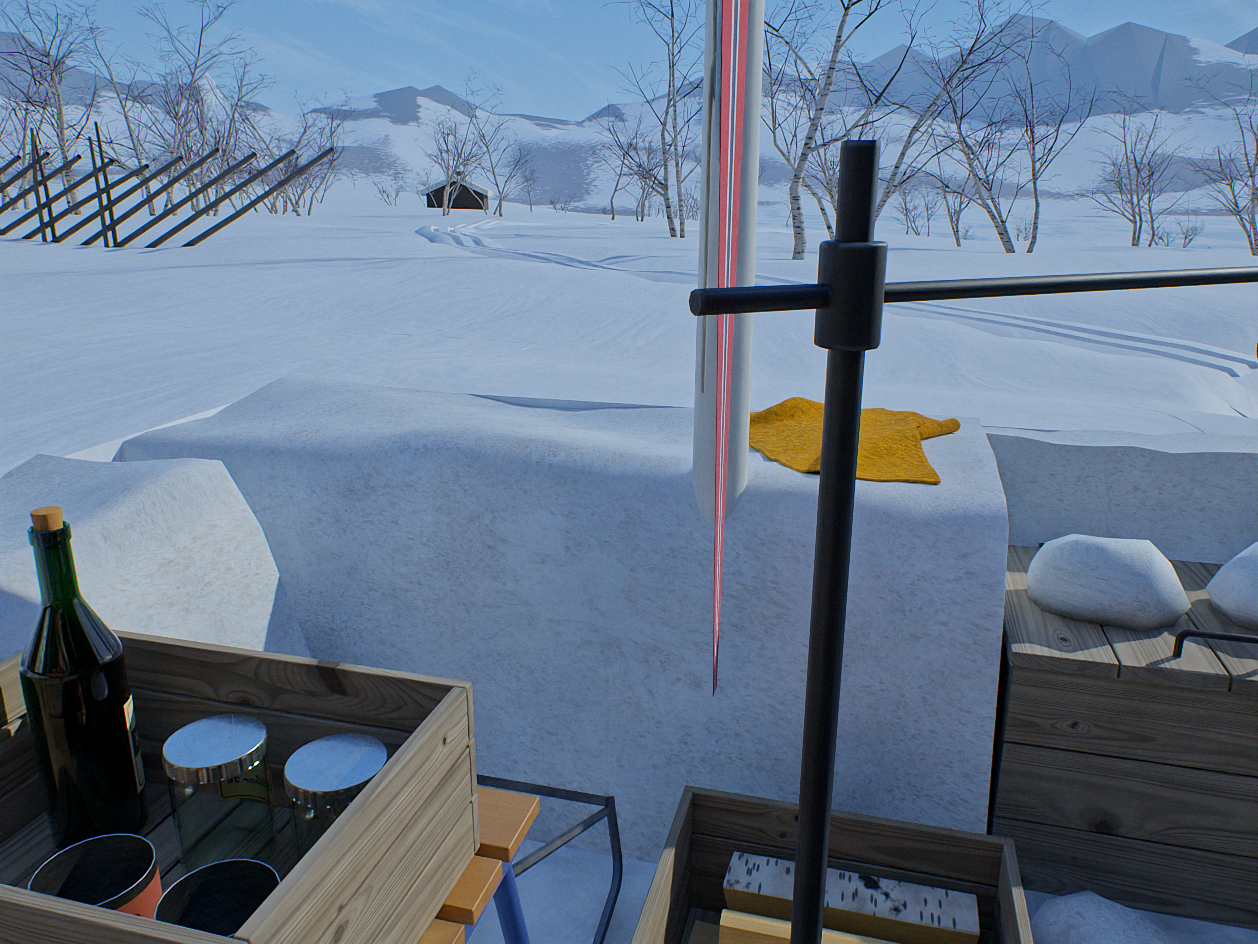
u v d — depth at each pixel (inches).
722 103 39.94
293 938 21.29
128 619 46.50
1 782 31.20
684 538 55.99
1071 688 49.88
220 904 24.49
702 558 55.65
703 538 55.71
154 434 67.37
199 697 33.17
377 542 61.42
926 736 52.50
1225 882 50.50
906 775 52.82
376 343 137.39
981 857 46.39
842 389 17.89
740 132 45.18
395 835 25.79
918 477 56.55
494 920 51.30
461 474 59.84
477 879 30.43
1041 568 53.95
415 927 27.46
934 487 55.72
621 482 57.35
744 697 54.94
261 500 63.21
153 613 48.20
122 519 48.72
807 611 53.73
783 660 54.23
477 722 59.73
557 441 60.62
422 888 27.73
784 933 43.27
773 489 55.57
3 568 42.70
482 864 31.11
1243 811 49.22
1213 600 54.65
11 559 43.73
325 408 70.63
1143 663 48.51
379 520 61.46
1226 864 50.22
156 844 31.30
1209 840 50.11
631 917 51.55
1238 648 50.14
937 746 52.34
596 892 53.46
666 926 44.91
